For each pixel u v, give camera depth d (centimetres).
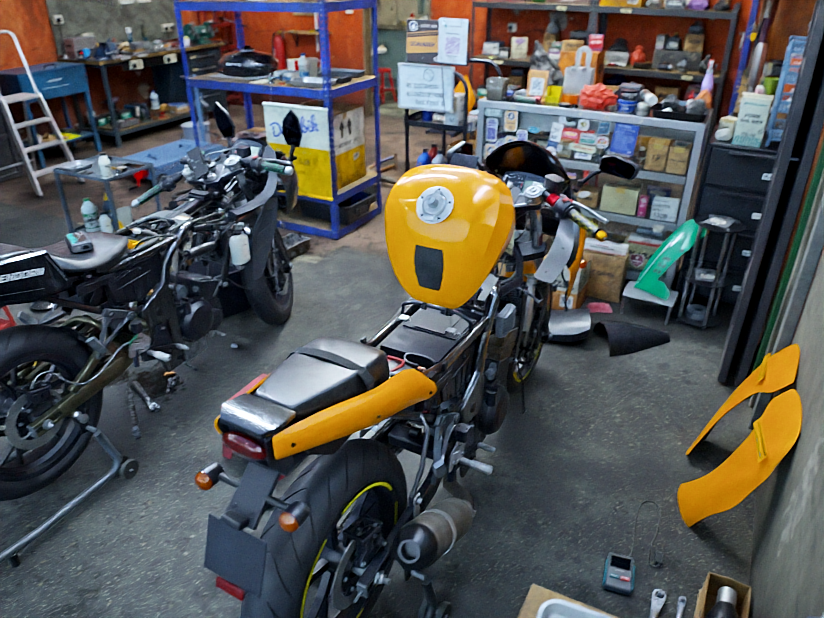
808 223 225.1
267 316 307.2
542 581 191.8
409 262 171.4
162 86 747.1
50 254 200.8
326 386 124.1
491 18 651.4
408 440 188.8
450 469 177.9
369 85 420.6
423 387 145.0
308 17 753.7
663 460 238.7
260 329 325.8
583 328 307.8
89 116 625.8
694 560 197.7
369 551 150.1
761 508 203.9
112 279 216.9
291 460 120.1
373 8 407.0
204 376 288.7
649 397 273.7
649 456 240.8
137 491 225.0
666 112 309.7
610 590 188.1
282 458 117.1
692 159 311.9
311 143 401.6
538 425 257.7
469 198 160.3
